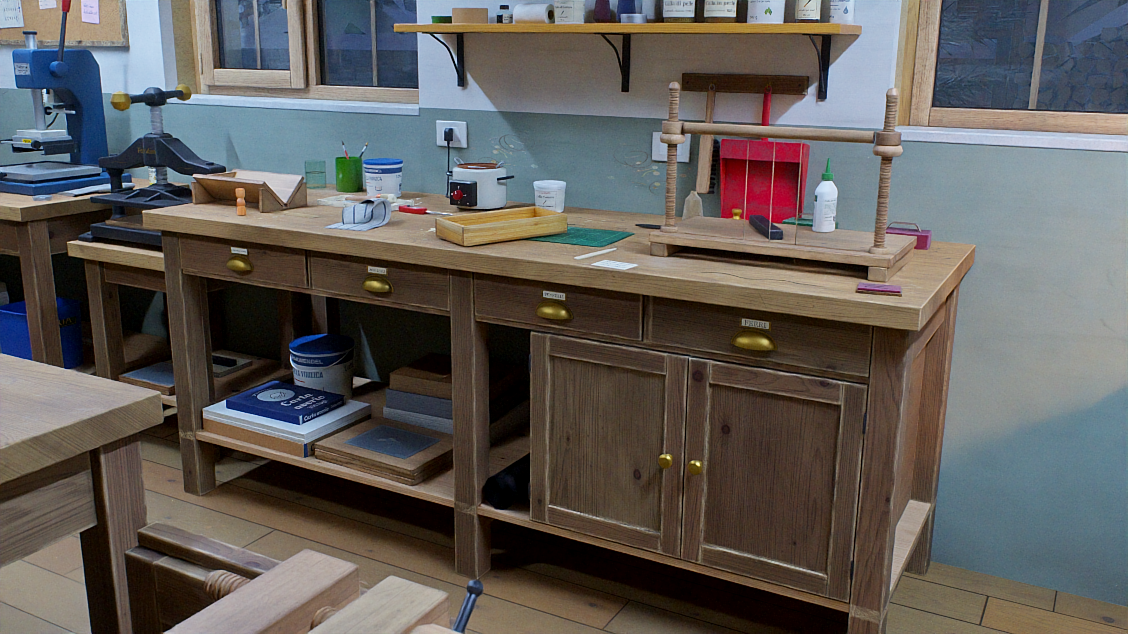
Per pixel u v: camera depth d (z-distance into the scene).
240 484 3.281
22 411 1.420
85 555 1.527
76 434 1.390
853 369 2.094
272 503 3.148
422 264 2.522
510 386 3.171
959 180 2.589
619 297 2.322
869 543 2.155
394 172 3.261
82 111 3.814
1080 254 2.491
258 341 3.940
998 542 2.735
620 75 2.976
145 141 3.352
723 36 2.804
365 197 3.137
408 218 2.898
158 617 1.397
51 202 3.440
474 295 2.518
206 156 3.863
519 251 2.452
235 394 3.499
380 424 3.093
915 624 2.523
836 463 2.161
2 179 3.644
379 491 3.240
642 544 2.432
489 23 3.150
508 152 3.216
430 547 2.883
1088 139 2.431
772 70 2.759
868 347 2.069
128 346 4.020
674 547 2.390
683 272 2.242
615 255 2.417
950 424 2.730
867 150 2.683
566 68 3.055
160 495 3.195
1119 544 2.589
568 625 2.503
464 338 2.558
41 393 1.493
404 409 3.144
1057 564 2.673
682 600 2.621
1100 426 2.551
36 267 3.445
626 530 2.445
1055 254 2.518
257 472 3.373
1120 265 2.454
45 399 1.468
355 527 2.998
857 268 2.301
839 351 2.100
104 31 3.970
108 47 3.996
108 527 1.486
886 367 2.058
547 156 3.151
